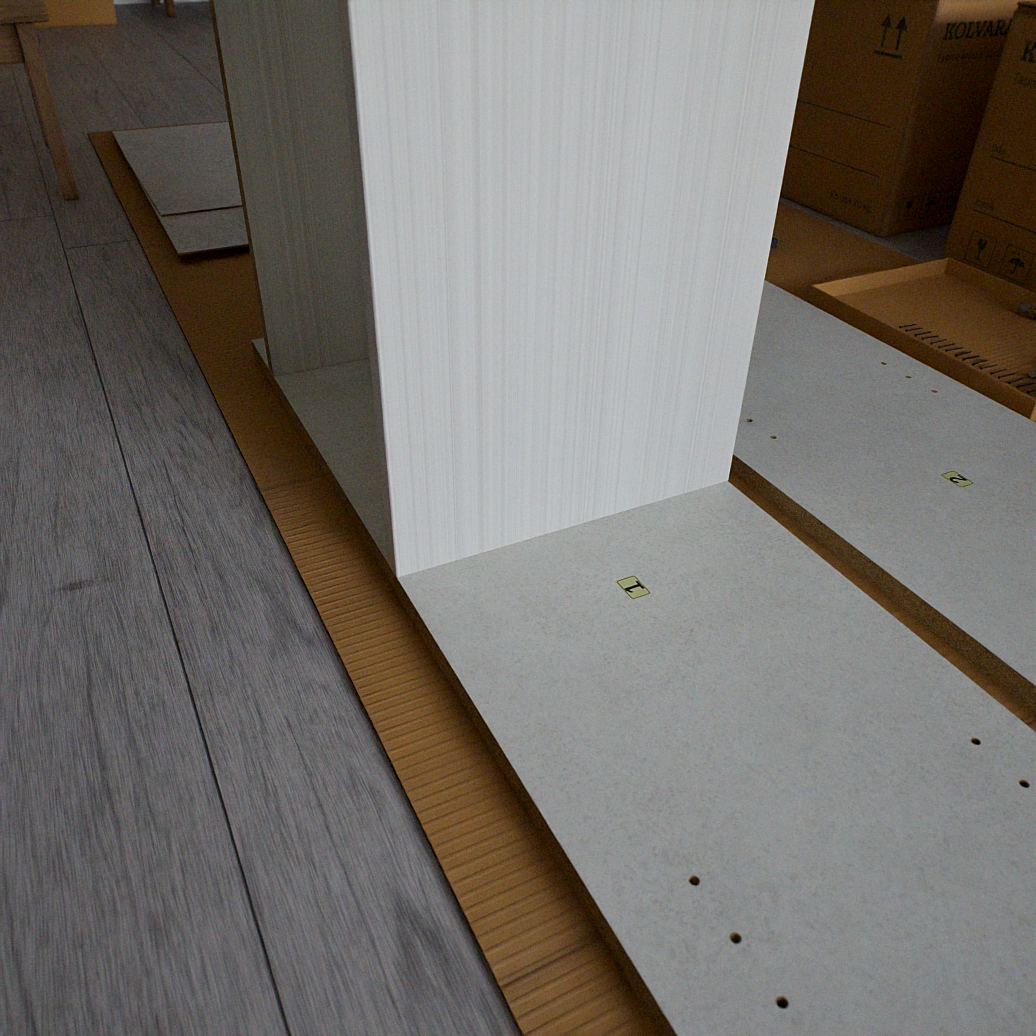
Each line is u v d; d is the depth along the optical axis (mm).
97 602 619
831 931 414
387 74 435
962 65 1164
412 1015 402
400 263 490
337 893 449
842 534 661
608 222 537
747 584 613
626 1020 398
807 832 456
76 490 726
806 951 406
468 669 543
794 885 432
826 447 759
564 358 576
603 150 510
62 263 1121
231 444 787
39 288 1056
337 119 746
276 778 504
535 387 578
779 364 884
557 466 623
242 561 658
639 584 610
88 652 580
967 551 647
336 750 521
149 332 966
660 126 518
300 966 419
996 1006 388
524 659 551
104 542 672
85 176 1421
